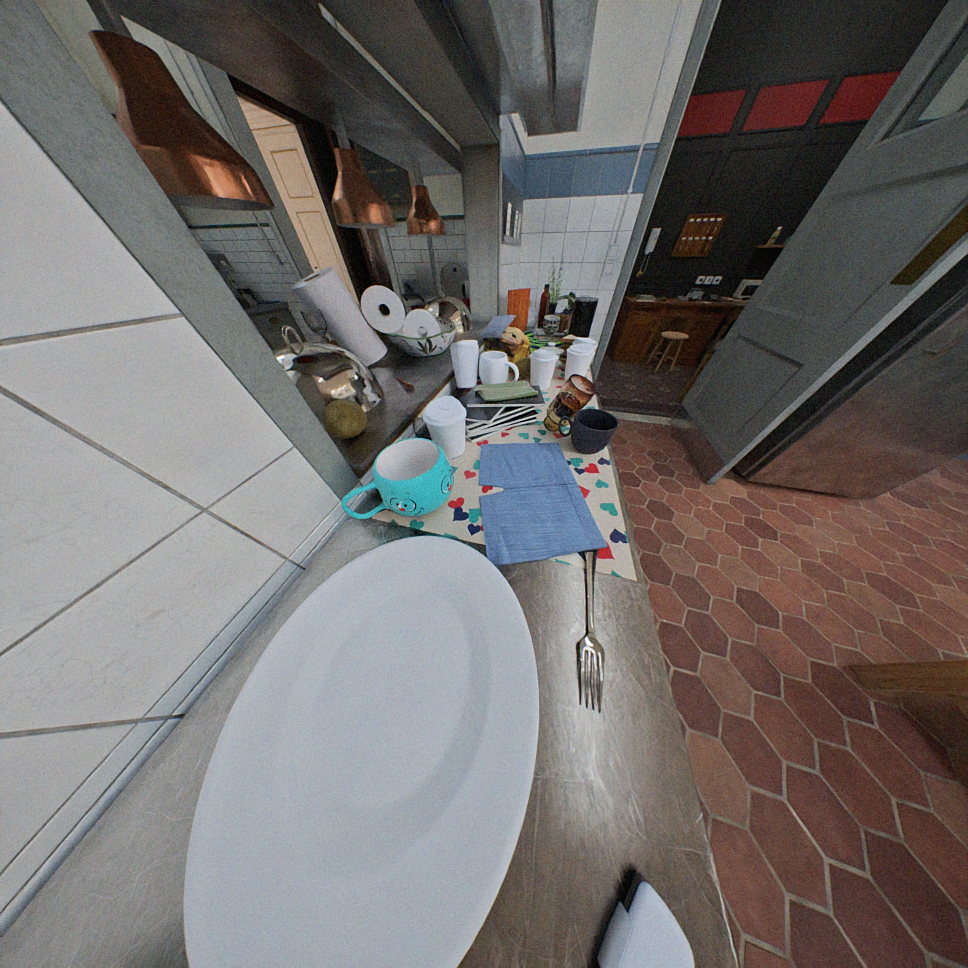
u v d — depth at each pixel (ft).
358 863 0.452
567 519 1.218
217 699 0.734
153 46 4.323
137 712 0.639
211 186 0.996
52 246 0.440
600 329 5.724
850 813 2.136
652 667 0.787
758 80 6.737
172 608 0.674
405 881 0.434
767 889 1.880
